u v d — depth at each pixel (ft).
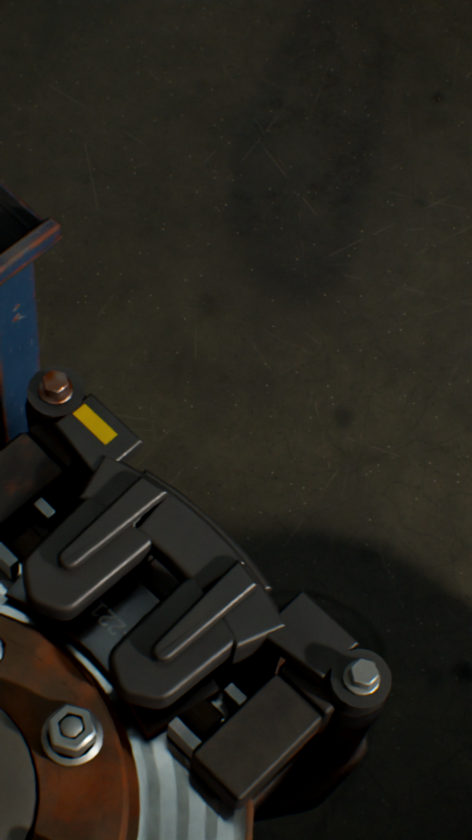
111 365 6.154
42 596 2.625
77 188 6.530
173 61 6.887
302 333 6.296
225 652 2.618
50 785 2.536
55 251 6.377
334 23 7.067
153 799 2.616
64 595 2.629
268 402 6.136
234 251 6.450
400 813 5.429
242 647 2.622
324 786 2.918
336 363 6.244
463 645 5.736
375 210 6.606
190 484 5.944
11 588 2.738
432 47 7.051
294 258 6.459
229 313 6.310
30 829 2.506
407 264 6.493
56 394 2.776
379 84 6.925
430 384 6.236
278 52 6.961
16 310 3.407
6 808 2.480
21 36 6.880
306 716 2.612
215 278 6.382
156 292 6.327
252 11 7.059
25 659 2.630
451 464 6.078
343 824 5.395
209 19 7.016
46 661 2.631
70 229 6.433
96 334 6.213
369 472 6.032
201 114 6.764
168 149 6.663
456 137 6.824
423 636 5.739
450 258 6.525
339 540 5.889
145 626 2.616
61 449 2.802
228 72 6.884
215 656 2.609
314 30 7.038
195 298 6.329
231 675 2.739
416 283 6.453
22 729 2.574
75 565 2.639
